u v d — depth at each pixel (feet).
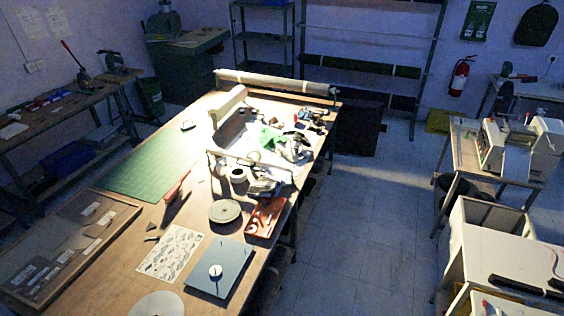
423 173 10.943
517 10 10.434
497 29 10.950
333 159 11.604
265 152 7.289
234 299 4.413
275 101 9.421
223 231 5.406
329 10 12.656
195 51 12.562
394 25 12.101
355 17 12.450
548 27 10.018
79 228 5.393
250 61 15.018
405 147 12.234
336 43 13.315
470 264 5.045
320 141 7.671
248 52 15.086
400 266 7.937
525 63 11.216
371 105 10.305
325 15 12.824
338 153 11.859
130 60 13.309
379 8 11.952
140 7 13.201
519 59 11.215
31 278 4.591
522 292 4.640
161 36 12.161
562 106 11.547
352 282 7.583
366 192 10.164
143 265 4.850
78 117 11.580
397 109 12.766
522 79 10.759
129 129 11.698
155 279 4.659
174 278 4.672
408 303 7.146
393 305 7.110
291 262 8.014
